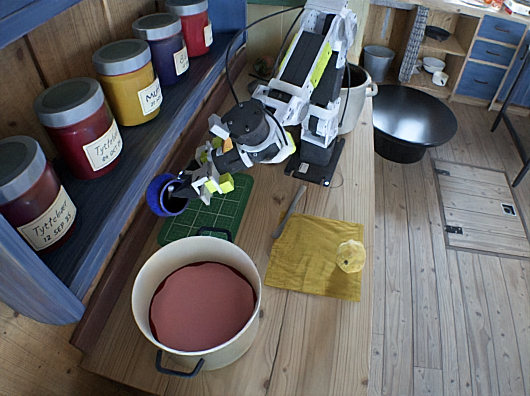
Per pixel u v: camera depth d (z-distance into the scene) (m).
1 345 0.371
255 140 0.536
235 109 0.525
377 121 2.038
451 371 1.302
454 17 2.702
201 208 0.814
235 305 0.594
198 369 0.458
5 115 0.345
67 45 0.423
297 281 0.687
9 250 0.207
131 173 0.416
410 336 1.422
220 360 0.522
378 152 2.265
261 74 1.258
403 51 2.826
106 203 0.381
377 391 1.262
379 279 1.628
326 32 0.657
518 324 1.430
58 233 0.315
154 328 0.562
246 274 0.625
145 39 0.490
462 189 2.065
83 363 0.552
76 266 0.307
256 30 1.287
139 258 0.716
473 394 1.225
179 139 0.893
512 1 2.188
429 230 1.837
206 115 1.002
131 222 0.702
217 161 0.597
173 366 0.565
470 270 1.653
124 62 0.403
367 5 1.127
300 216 0.804
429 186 2.078
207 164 0.596
